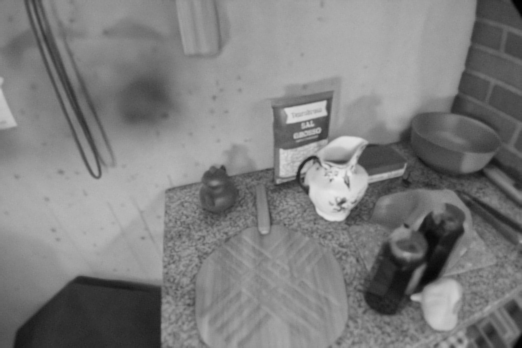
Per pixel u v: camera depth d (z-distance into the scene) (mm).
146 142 543
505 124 540
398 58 569
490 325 639
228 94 528
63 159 517
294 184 591
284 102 484
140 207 631
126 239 677
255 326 347
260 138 603
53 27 387
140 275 768
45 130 476
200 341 339
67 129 486
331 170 430
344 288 381
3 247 596
